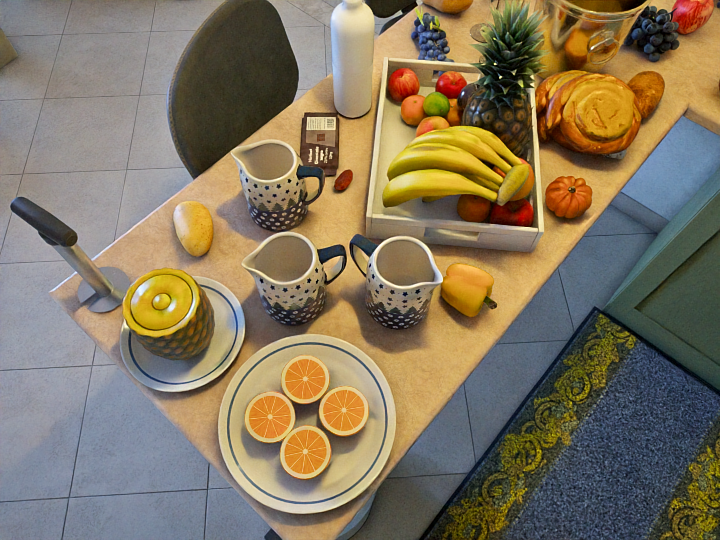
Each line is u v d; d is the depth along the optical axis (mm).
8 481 1644
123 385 1784
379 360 892
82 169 2191
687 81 1194
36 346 1843
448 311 934
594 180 1066
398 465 1675
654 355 1836
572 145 1041
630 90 1015
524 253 989
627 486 1647
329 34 2573
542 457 1684
